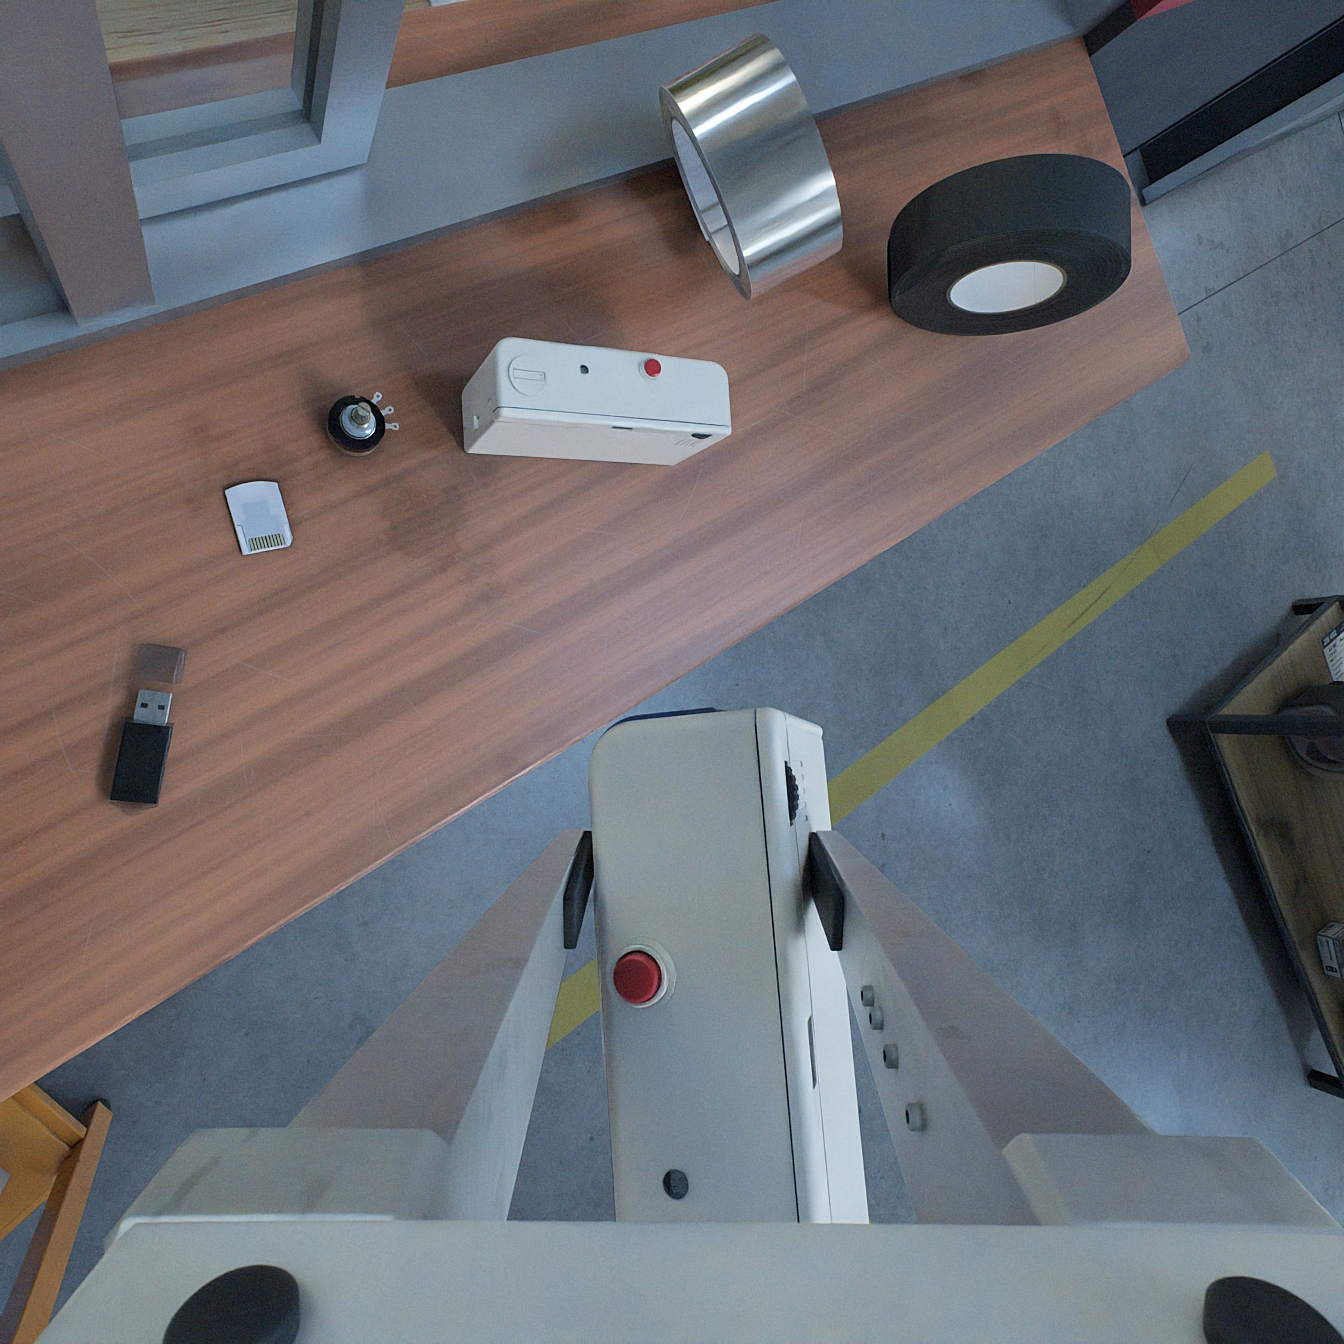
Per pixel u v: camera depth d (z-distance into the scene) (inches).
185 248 15.01
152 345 15.14
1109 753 85.29
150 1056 48.87
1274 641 98.42
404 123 16.77
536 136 17.96
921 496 22.80
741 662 67.05
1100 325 26.28
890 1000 4.47
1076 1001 81.76
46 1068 14.07
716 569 19.95
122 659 14.74
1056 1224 2.47
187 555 15.23
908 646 74.49
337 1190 2.53
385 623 16.67
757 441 20.60
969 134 24.17
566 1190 59.13
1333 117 108.03
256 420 15.82
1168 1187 2.57
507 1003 3.99
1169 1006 87.64
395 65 17.21
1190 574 92.20
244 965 51.11
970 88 24.26
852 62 21.80
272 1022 51.63
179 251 14.97
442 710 17.08
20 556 14.18
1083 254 19.22
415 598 16.94
